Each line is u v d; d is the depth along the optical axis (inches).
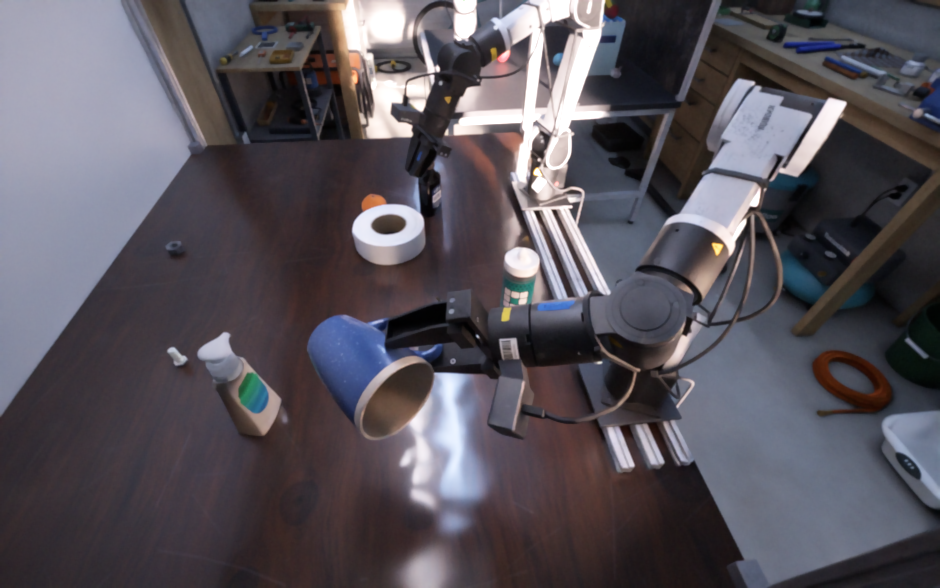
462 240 37.81
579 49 31.87
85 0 34.55
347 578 19.69
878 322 76.26
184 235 37.97
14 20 28.20
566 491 22.55
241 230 38.57
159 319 30.88
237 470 23.18
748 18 86.06
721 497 54.59
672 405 25.09
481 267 35.25
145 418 25.32
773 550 50.35
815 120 14.29
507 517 21.61
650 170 86.99
